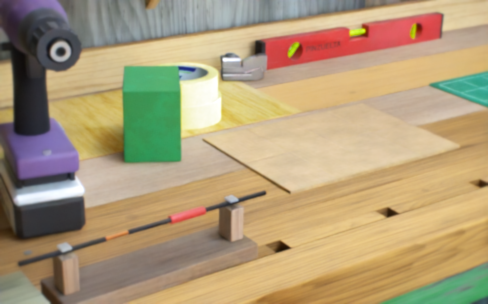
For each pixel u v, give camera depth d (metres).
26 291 0.795
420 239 0.987
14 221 0.962
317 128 1.294
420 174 1.158
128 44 1.450
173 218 0.886
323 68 1.591
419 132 1.288
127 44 1.449
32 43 0.808
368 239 0.984
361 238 0.986
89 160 1.174
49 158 0.936
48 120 0.994
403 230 1.006
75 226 0.980
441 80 1.540
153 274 0.867
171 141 1.163
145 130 1.153
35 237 0.971
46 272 0.902
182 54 1.509
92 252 0.942
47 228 0.967
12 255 0.933
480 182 1.148
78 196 0.973
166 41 1.483
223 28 1.561
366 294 0.960
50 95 1.394
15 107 0.976
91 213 1.029
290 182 1.113
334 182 1.126
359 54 1.681
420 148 1.230
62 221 0.971
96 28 1.468
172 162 1.175
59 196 0.959
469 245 1.038
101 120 1.315
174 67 1.228
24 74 0.948
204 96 1.275
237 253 0.918
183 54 1.510
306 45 1.605
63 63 0.811
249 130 1.280
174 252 0.909
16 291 0.795
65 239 0.968
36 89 0.963
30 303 0.777
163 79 1.178
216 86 1.298
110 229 0.992
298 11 1.698
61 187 0.965
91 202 1.056
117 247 0.954
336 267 0.924
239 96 1.432
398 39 1.734
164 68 1.223
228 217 0.926
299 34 1.605
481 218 1.040
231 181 1.122
